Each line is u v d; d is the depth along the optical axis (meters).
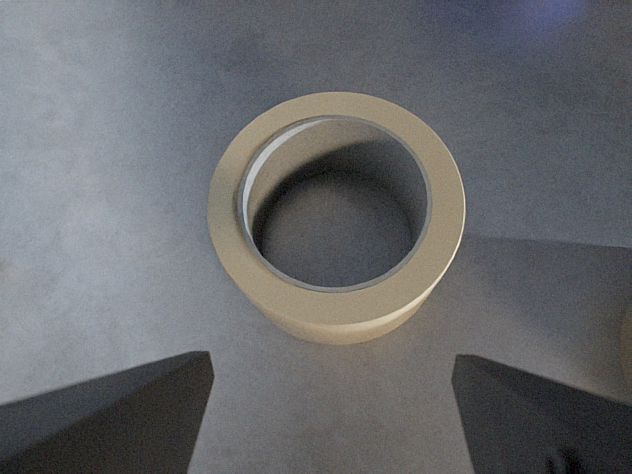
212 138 0.268
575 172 0.248
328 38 0.288
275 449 0.210
